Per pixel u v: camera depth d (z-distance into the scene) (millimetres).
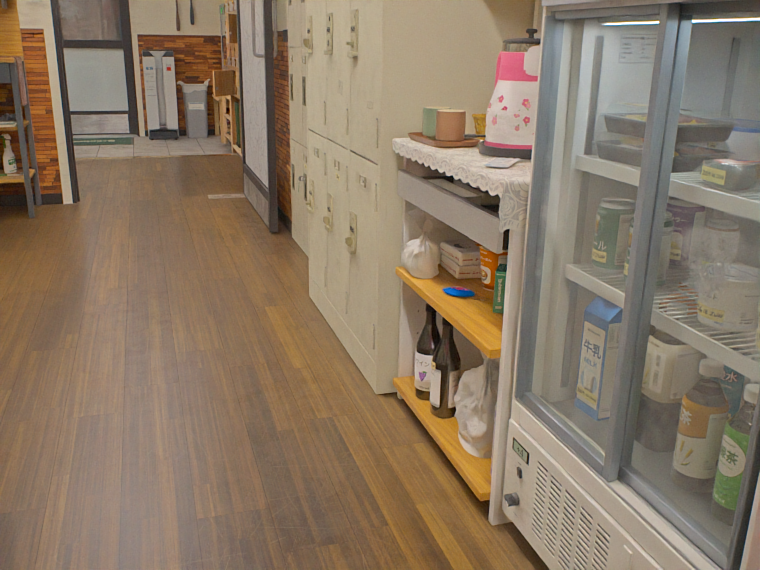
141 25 7407
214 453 1815
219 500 1630
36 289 2982
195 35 7563
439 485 1697
